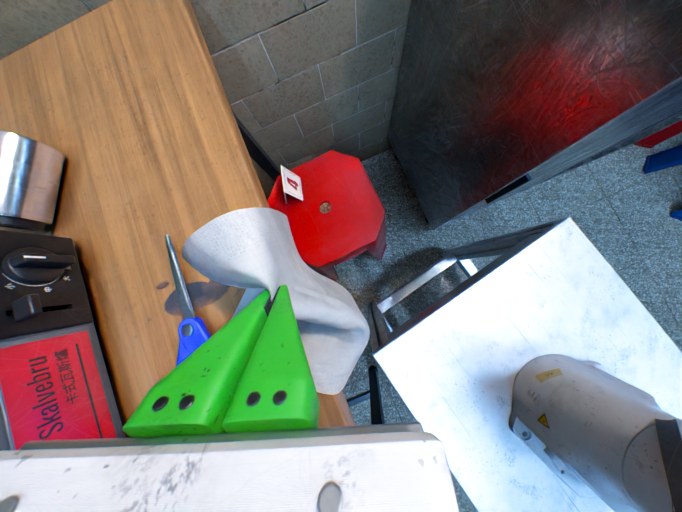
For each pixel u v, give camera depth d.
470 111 0.412
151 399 0.071
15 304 0.166
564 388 0.291
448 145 0.523
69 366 0.186
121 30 0.264
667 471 0.176
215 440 0.067
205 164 0.238
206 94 0.246
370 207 0.506
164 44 0.257
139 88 0.254
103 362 0.211
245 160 0.239
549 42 0.251
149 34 0.260
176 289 0.216
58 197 0.248
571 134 0.270
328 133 0.726
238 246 0.120
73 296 0.207
